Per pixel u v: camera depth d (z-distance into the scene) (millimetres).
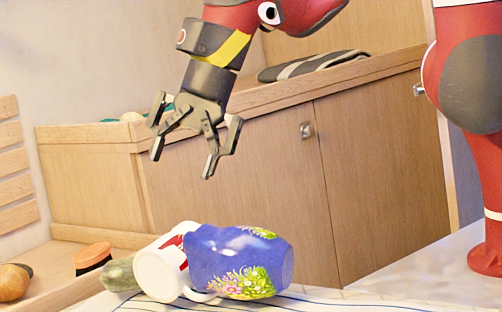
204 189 1672
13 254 1695
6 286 1346
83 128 1639
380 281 1360
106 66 1996
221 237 1117
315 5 1299
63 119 1854
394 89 2148
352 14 2421
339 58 2193
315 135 1919
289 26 1305
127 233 1597
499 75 1061
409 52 2185
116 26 2037
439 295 1254
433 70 1133
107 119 1720
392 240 2144
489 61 1056
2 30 1701
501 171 1281
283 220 1841
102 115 1974
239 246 1100
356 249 2033
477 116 1087
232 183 1728
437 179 2301
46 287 1448
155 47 2175
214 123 1255
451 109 1108
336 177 1975
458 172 1728
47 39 1821
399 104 2165
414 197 2217
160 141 1273
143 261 1169
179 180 1624
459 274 1326
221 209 1706
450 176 1682
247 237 1108
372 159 2079
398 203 2162
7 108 1695
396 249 2157
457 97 1089
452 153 1684
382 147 2110
